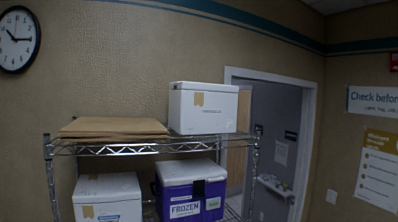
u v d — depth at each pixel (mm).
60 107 818
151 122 836
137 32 960
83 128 597
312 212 1788
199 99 802
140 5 950
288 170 2158
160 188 830
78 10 810
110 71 919
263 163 2586
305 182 1711
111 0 879
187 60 1098
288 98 2191
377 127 1222
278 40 1399
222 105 855
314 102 1653
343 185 1489
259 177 2499
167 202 784
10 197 698
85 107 877
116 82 938
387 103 1141
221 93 847
